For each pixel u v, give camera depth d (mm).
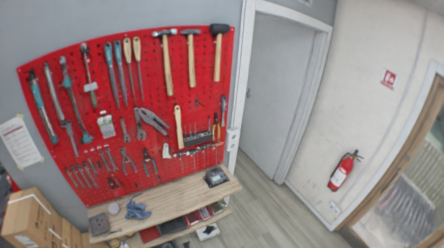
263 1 793
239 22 837
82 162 812
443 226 524
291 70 1684
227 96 1090
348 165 1392
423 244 702
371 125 1191
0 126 412
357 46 1069
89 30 511
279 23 1566
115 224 946
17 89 417
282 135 2105
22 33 311
